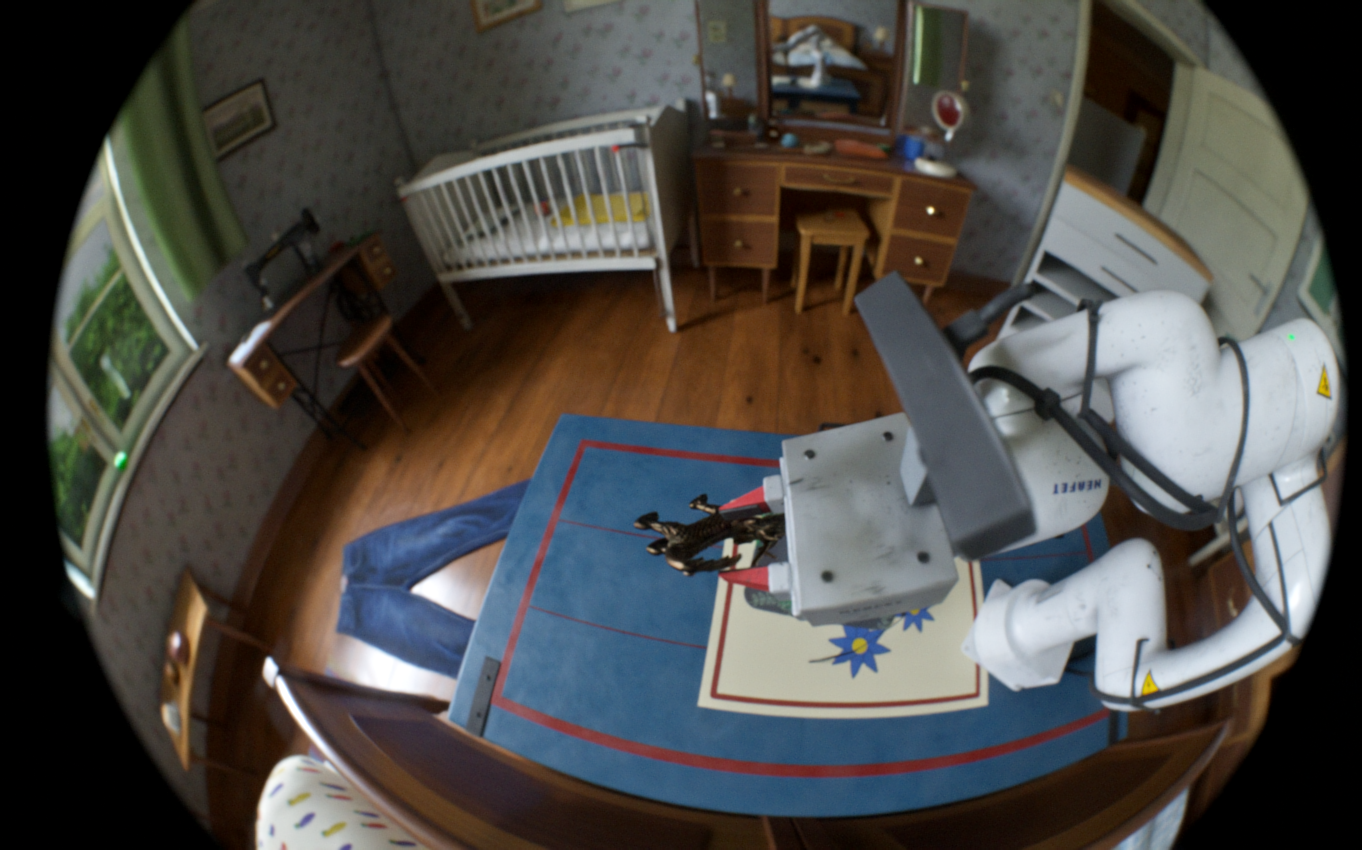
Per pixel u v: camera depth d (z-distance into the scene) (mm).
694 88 1373
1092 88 1723
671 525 241
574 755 341
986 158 1276
